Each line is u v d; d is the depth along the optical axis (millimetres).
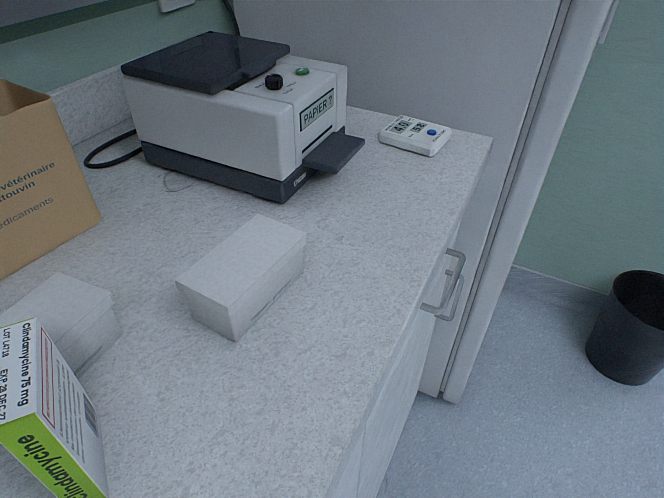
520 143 777
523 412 1329
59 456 252
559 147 1346
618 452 1243
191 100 516
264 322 419
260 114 483
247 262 403
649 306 1439
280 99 505
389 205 568
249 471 316
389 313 431
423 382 1299
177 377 373
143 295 442
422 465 1206
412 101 806
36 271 465
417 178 618
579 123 1282
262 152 515
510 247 897
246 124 501
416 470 1196
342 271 474
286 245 422
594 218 1427
